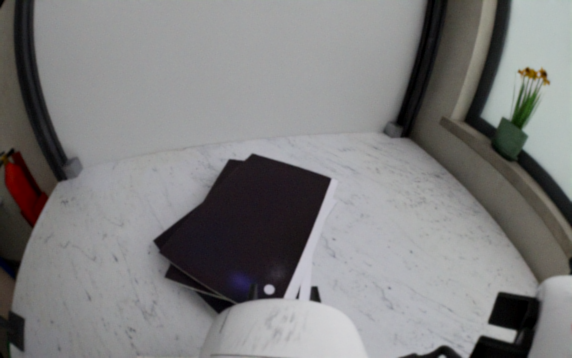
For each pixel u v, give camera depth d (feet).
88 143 0.897
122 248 0.626
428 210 0.980
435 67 1.350
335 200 0.928
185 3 0.671
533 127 0.762
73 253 0.515
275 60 1.068
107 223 0.696
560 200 0.522
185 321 0.484
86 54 0.566
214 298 0.525
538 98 0.579
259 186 0.865
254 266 0.584
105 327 0.360
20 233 1.065
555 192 0.576
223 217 0.718
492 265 0.665
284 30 0.954
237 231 0.677
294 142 1.400
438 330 0.477
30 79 0.324
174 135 1.158
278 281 0.557
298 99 1.292
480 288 0.579
